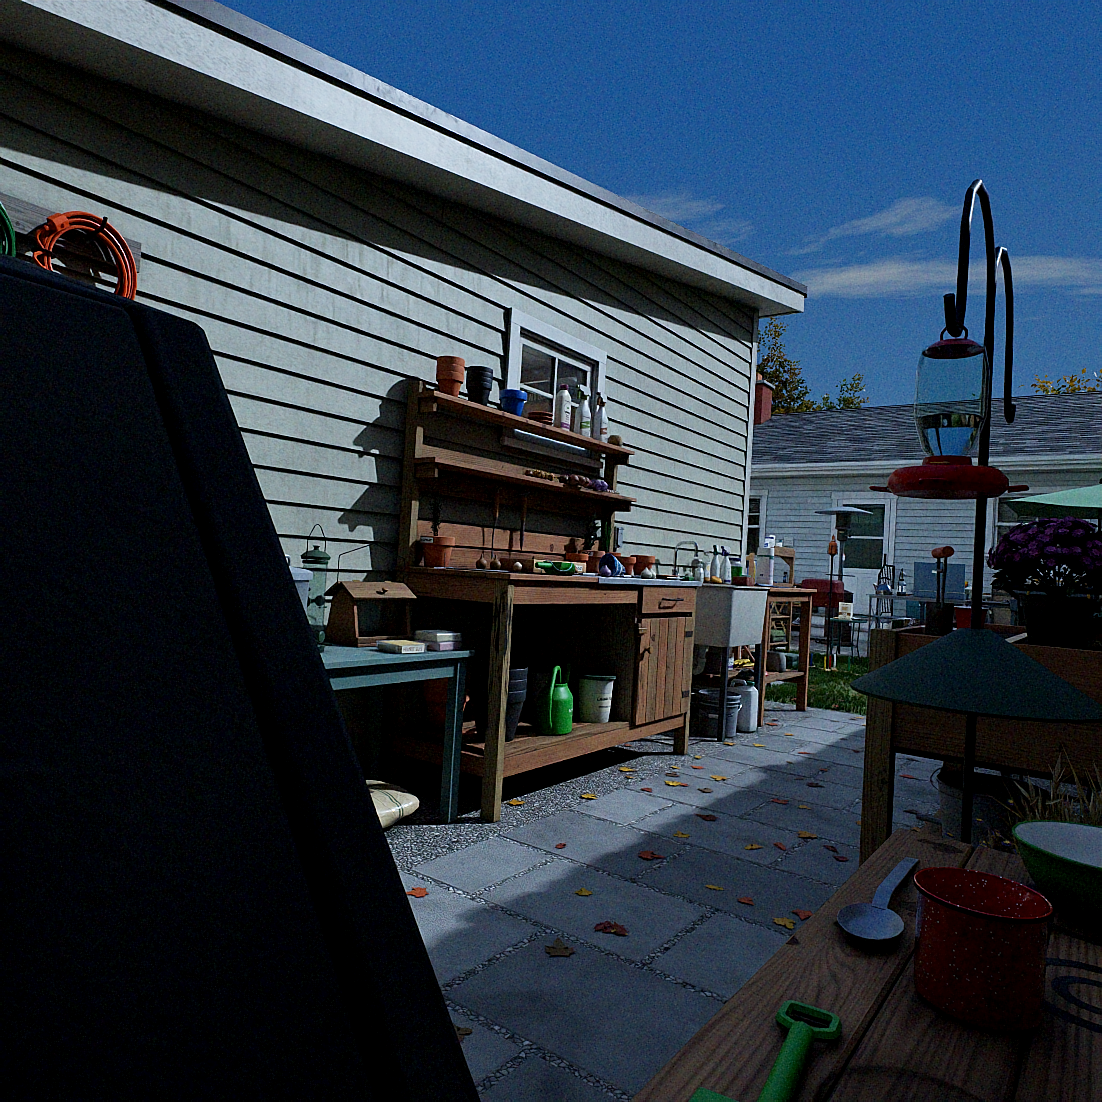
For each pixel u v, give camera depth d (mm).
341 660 2294
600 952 1861
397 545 3149
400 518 3102
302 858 102
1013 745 1861
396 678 2492
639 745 4092
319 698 116
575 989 1687
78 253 2140
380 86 2642
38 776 83
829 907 708
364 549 3009
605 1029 1547
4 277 120
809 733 4674
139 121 2276
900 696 1077
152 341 136
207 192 2448
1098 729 1764
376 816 111
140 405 124
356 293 2928
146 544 110
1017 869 834
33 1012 72
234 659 109
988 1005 521
